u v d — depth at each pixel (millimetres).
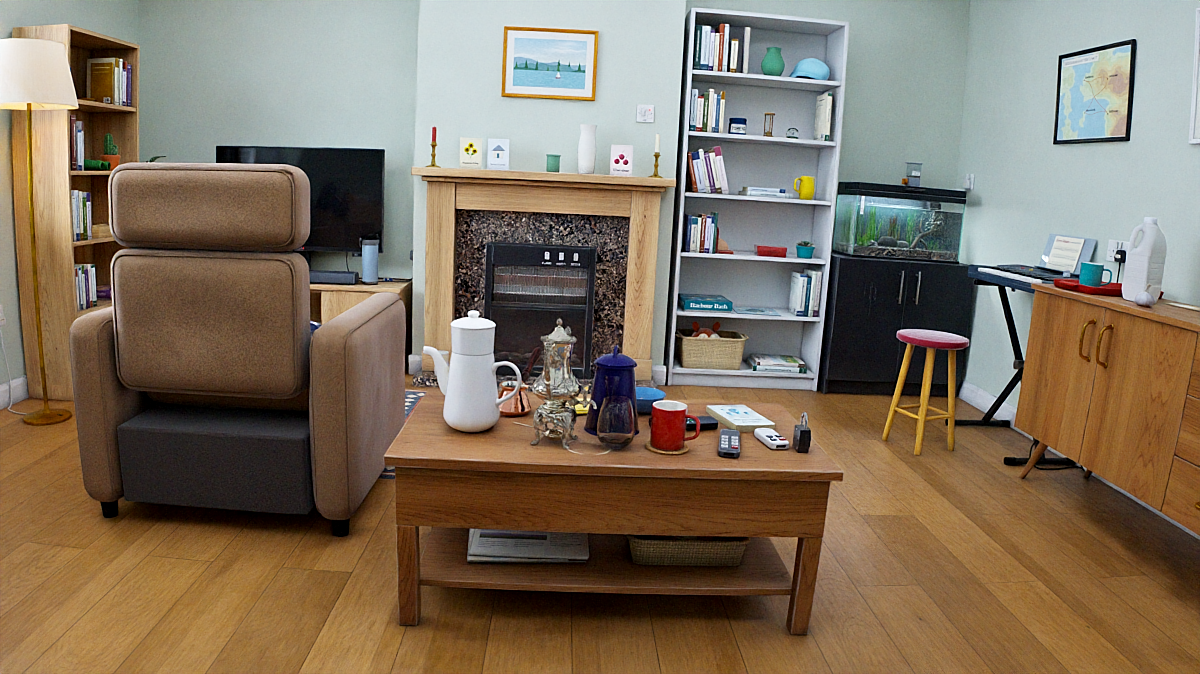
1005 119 3679
